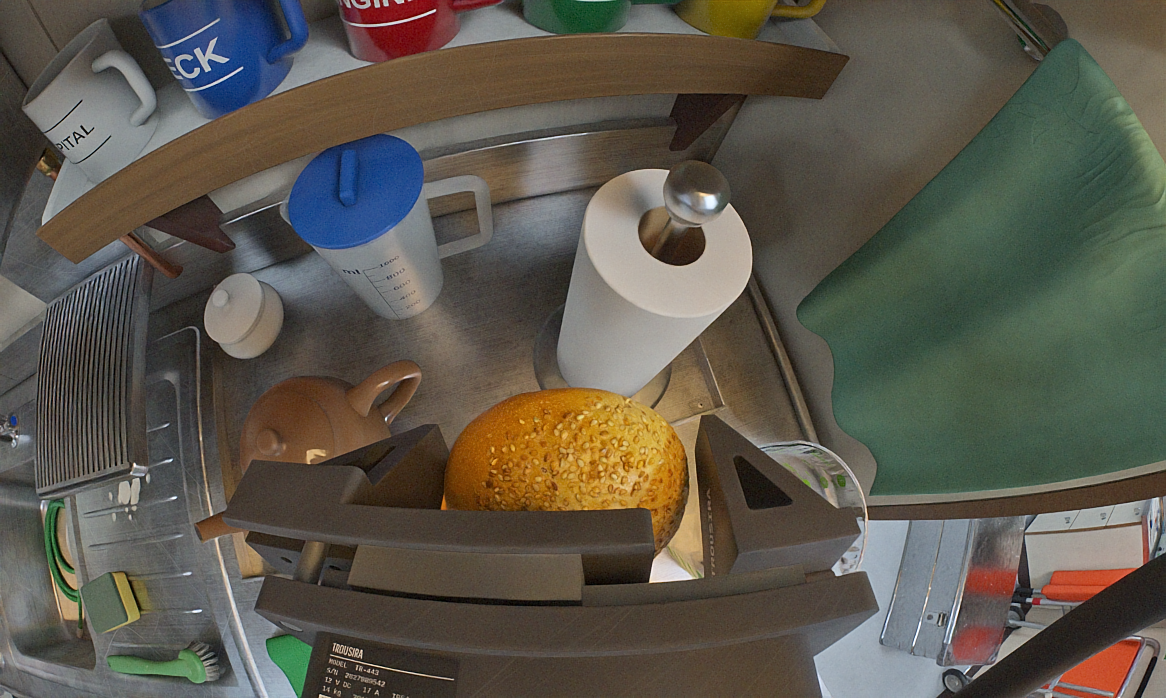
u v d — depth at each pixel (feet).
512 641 0.173
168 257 1.073
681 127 1.456
